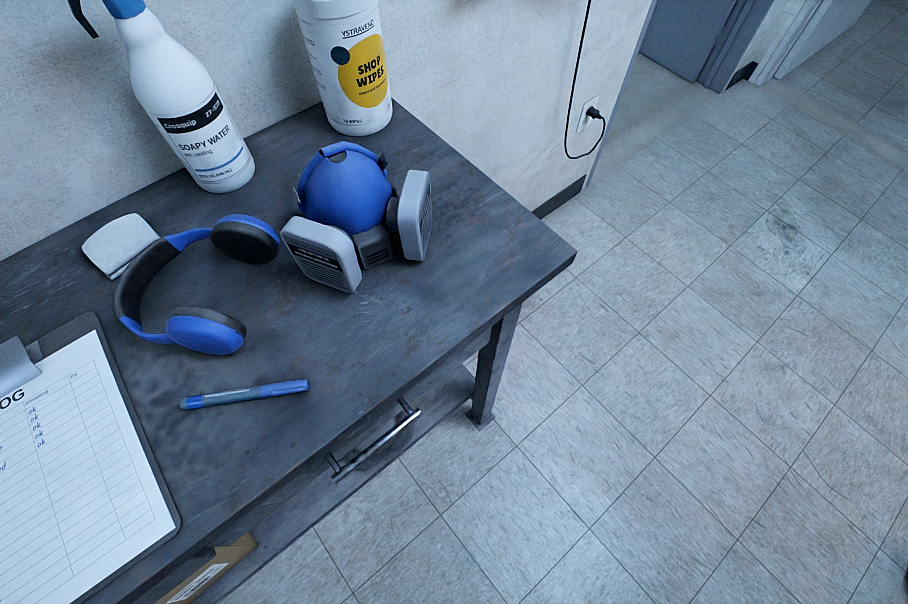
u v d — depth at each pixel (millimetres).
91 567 370
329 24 512
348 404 453
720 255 1659
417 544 1163
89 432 431
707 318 1518
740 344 1467
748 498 1219
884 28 2581
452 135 1022
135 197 601
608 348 1459
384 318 504
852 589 1099
